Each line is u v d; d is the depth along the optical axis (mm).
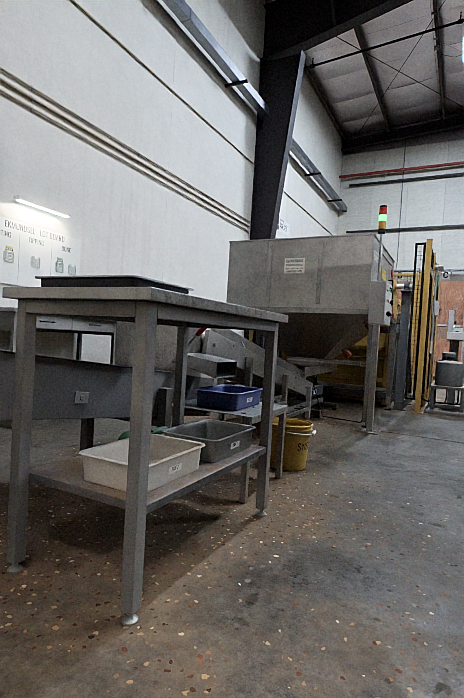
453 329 5946
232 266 4713
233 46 8052
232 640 1104
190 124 7012
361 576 1448
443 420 4791
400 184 14225
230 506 1983
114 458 1447
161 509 1903
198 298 1254
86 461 1309
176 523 1770
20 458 1331
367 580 1425
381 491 2312
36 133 4577
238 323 1554
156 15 6118
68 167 4965
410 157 14089
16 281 4467
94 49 5184
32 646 1043
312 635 1141
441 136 13680
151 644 1073
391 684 991
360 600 1311
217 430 1937
